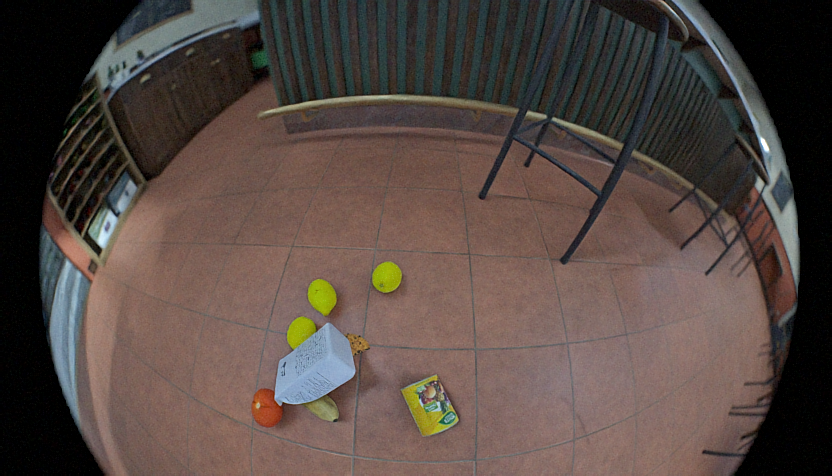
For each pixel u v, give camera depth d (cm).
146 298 46.2
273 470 30.0
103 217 45.4
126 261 53.1
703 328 46.1
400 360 46.8
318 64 68.1
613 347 47.3
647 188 94.3
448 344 49.0
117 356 29.5
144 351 36.1
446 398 37.9
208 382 38.1
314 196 71.9
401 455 35.9
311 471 31.8
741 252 85.9
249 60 174.7
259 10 38.7
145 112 53.8
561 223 69.9
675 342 45.4
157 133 74.2
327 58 67.3
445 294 55.3
